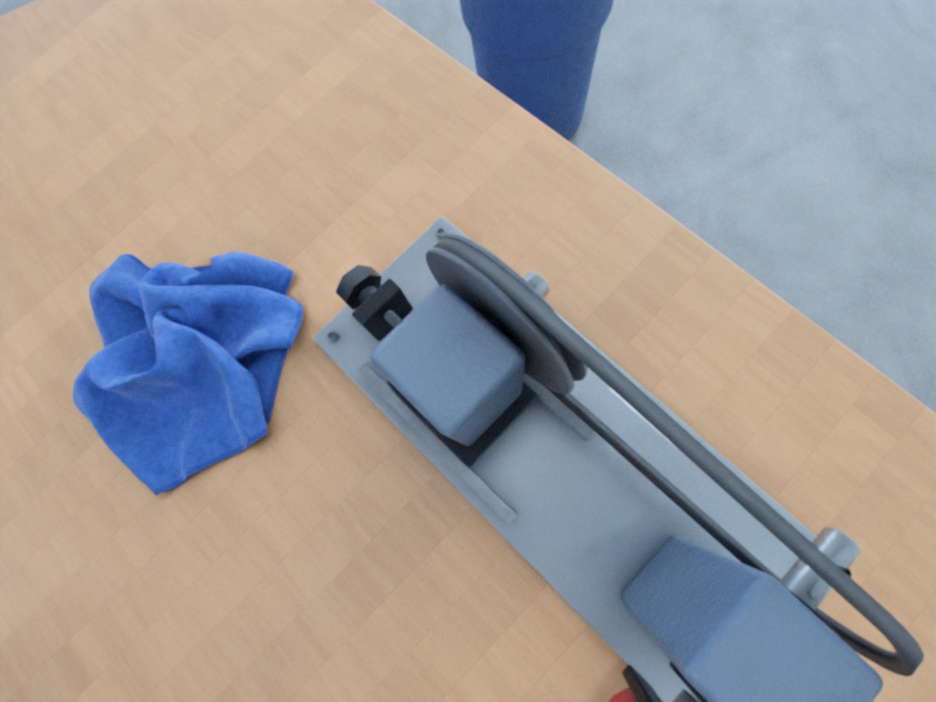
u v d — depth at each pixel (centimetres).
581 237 43.3
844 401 37.6
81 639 38.6
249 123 50.1
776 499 36.3
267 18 53.7
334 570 38.1
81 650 38.4
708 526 30.1
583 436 36.7
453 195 45.6
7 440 43.7
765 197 135.9
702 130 143.3
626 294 41.5
